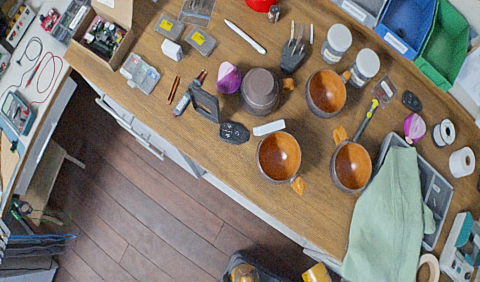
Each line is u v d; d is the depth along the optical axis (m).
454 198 0.803
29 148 0.943
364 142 0.821
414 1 0.648
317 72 0.770
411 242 0.722
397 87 0.857
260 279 1.274
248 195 0.782
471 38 0.603
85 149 1.679
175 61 0.838
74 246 1.573
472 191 0.810
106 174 1.660
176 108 0.801
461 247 0.748
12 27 0.969
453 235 0.750
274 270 1.610
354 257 0.750
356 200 0.791
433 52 0.625
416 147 0.826
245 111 0.821
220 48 0.851
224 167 0.792
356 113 0.835
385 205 0.726
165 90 0.822
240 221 1.651
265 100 0.757
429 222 0.722
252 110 0.782
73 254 1.563
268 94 0.744
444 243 0.777
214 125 0.811
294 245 1.639
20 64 0.988
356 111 0.836
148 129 0.995
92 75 0.822
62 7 1.039
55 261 1.545
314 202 0.786
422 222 0.711
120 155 1.684
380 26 0.598
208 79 0.833
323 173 0.800
